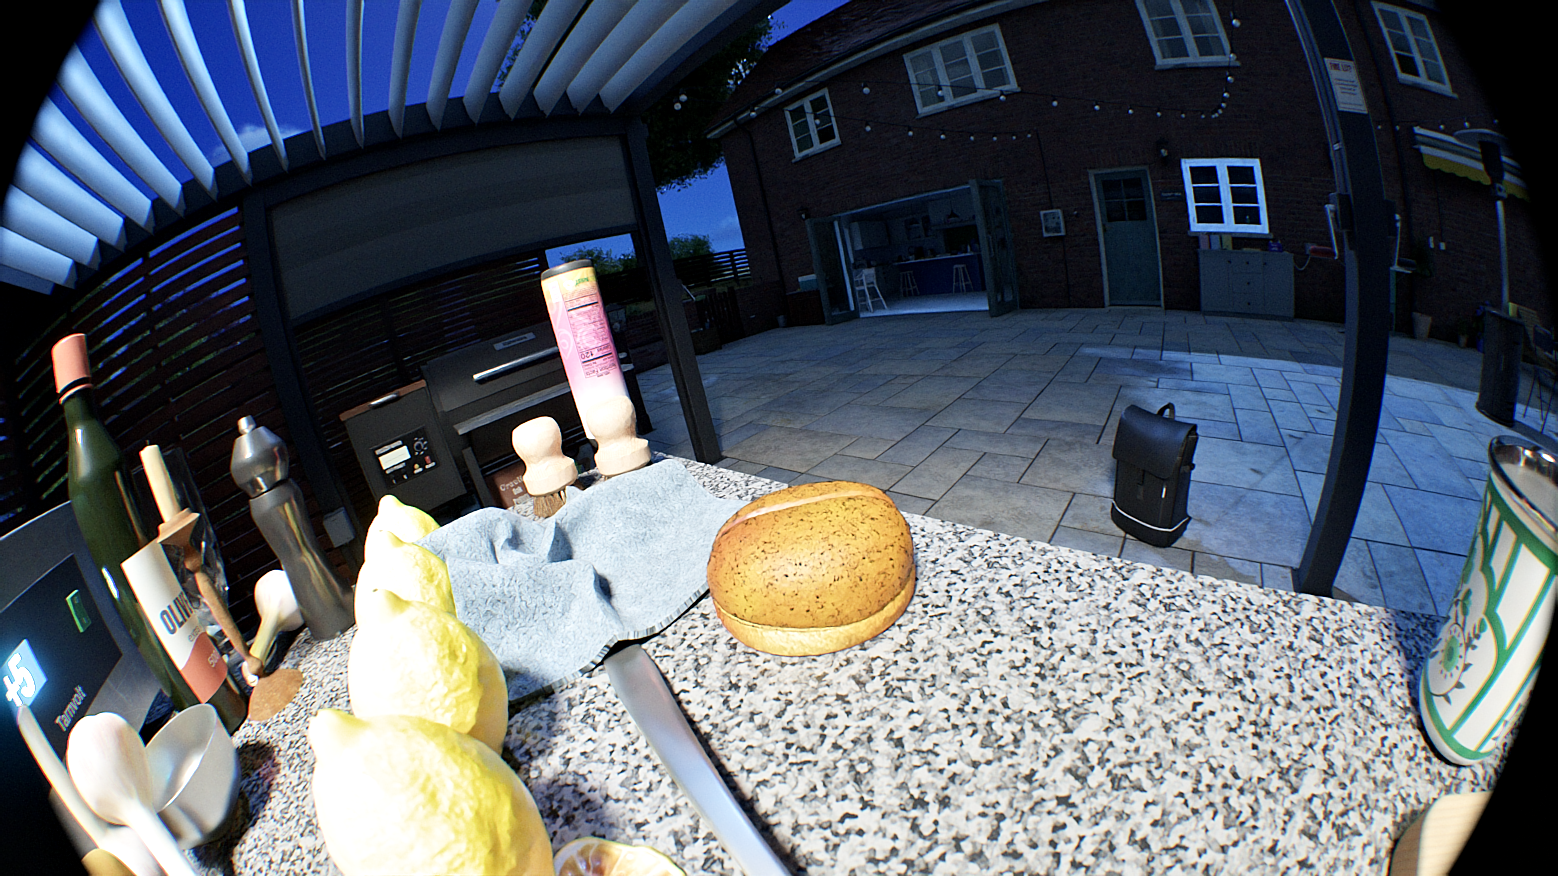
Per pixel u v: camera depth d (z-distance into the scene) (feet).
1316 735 0.206
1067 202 17.849
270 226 4.010
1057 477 6.423
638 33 5.052
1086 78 14.197
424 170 5.651
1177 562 3.982
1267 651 0.339
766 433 11.411
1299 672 0.284
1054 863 0.265
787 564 0.597
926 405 10.840
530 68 5.024
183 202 2.568
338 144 4.394
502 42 4.050
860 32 21.142
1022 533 5.441
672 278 9.040
